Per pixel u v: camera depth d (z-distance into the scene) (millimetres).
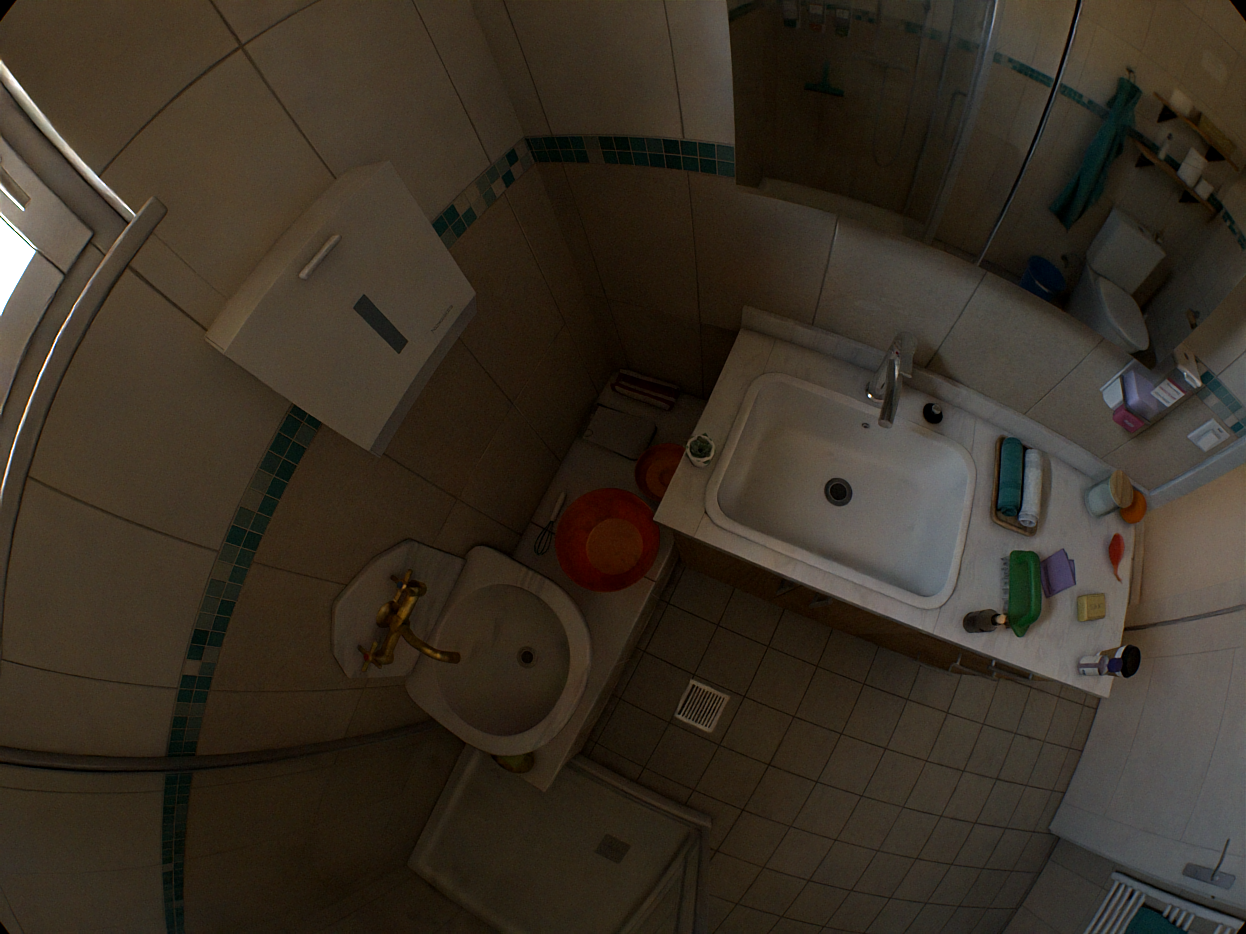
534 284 859
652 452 1214
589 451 1285
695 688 1377
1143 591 930
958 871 829
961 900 753
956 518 654
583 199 739
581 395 1253
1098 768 694
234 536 435
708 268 780
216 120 207
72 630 192
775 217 593
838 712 1241
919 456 758
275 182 317
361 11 255
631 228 766
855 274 612
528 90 521
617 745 1347
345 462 595
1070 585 525
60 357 154
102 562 242
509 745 806
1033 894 599
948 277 503
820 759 1189
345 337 414
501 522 1106
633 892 1062
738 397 816
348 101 333
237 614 456
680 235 730
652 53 401
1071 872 505
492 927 1018
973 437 687
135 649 286
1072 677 463
